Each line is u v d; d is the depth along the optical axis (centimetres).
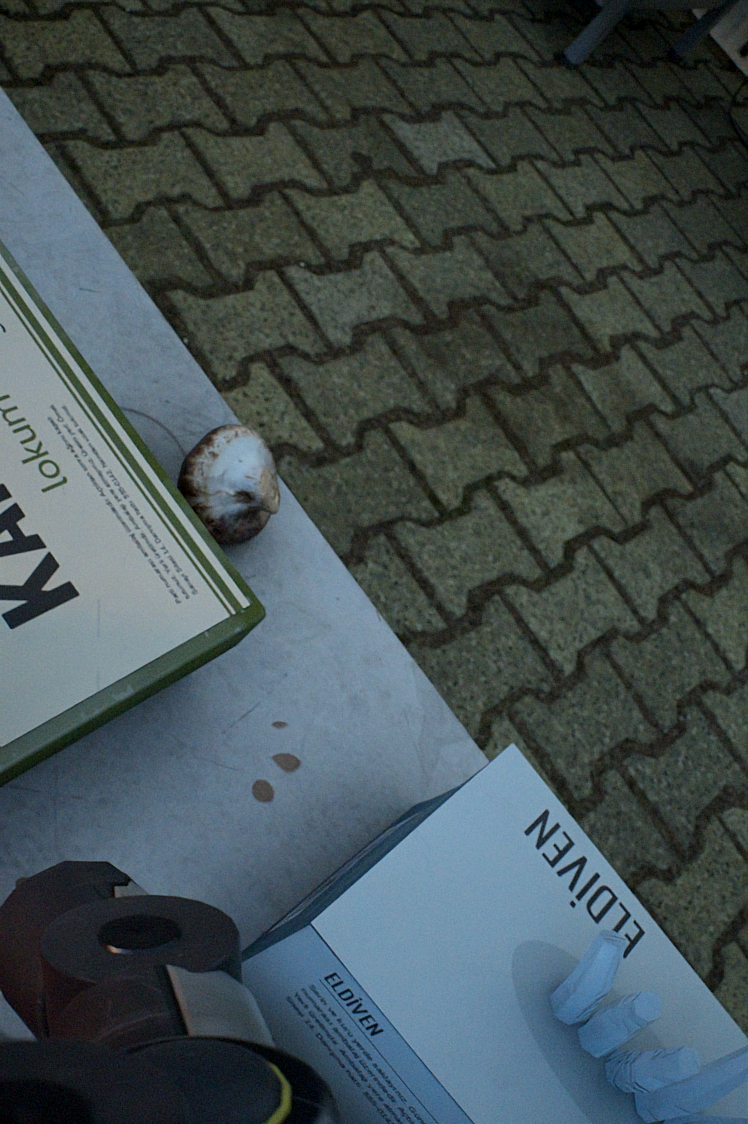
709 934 161.8
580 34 274.2
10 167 57.3
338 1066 40.1
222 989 14.6
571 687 172.5
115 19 195.3
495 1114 37.8
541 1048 40.1
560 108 266.4
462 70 250.4
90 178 172.1
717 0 302.2
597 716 172.0
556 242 233.9
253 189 191.8
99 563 42.2
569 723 168.3
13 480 42.0
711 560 206.9
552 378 208.6
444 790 52.4
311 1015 39.9
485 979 40.4
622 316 232.4
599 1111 39.9
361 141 215.1
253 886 45.0
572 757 165.2
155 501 45.0
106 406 46.0
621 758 170.6
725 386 240.6
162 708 46.9
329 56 225.3
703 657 192.2
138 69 191.9
